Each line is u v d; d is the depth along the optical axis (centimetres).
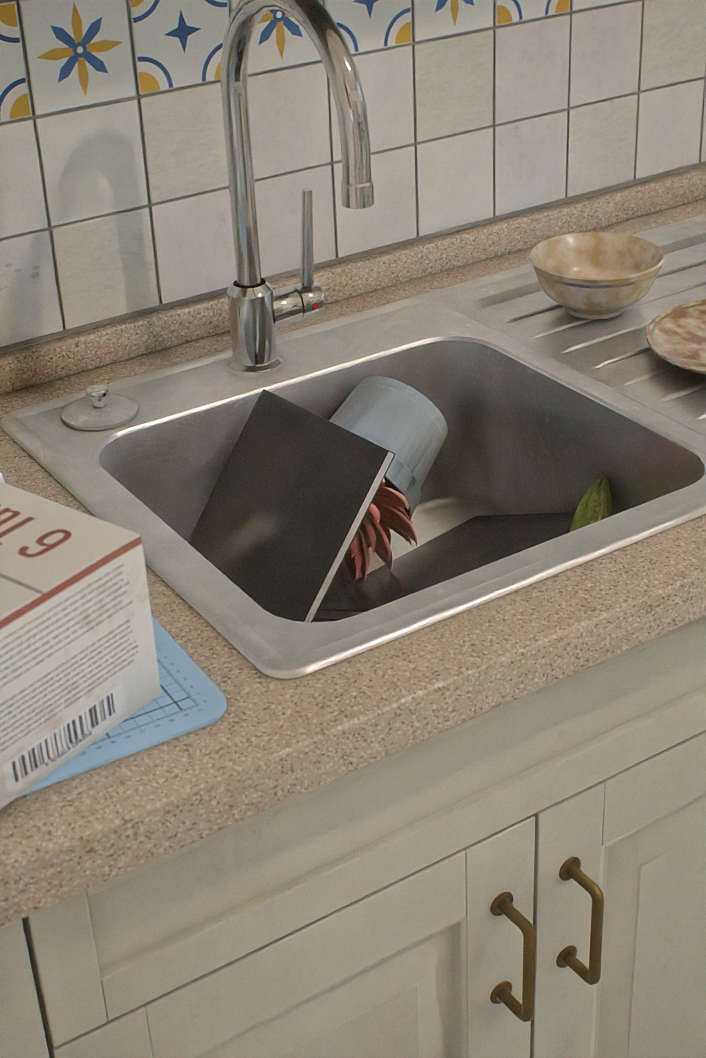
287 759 96.3
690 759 127.4
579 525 134.4
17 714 90.5
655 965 137.5
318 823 107.3
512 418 147.9
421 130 158.2
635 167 176.4
